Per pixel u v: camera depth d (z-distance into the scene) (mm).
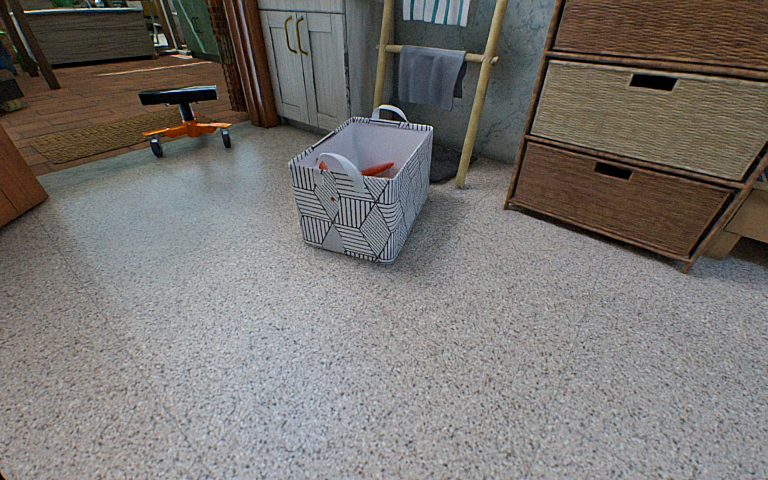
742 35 605
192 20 3233
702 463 491
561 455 498
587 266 855
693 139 714
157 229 964
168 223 990
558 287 791
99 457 487
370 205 756
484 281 806
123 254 869
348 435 517
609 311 732
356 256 869
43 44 2841
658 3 657
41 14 2765
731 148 683
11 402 549
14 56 3164
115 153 1420
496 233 971
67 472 470
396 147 1075
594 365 622
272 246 906
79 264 834
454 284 796
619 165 821
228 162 1356
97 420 530
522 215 1054
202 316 705
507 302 751
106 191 1144
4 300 733
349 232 825
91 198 1104
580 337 674
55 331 668
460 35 1265
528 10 1092
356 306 736
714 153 705
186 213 1036
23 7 3089
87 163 1331
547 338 671
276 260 859
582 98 809
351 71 1315
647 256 892
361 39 1295
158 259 854
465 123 1417
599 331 687
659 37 677
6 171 960
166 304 731
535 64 1150
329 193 775
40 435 509
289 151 1458
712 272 842
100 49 3142
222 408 548
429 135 954
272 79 1600
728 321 713
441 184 1220
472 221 1021
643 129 761
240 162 1357
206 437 512
